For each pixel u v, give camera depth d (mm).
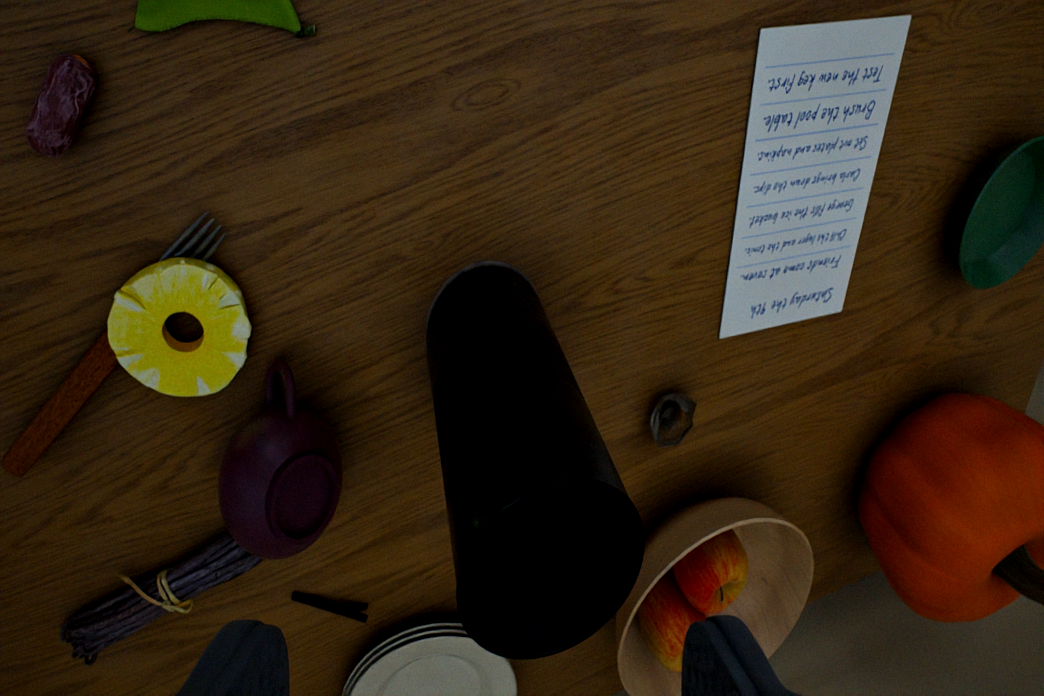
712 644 103
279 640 111
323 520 384
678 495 571
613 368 481
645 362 487
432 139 366
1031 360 631
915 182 481
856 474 635
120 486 411
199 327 378
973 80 452
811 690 693
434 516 500
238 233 359
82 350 364
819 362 543
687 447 545
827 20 399
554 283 433
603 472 259
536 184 396
